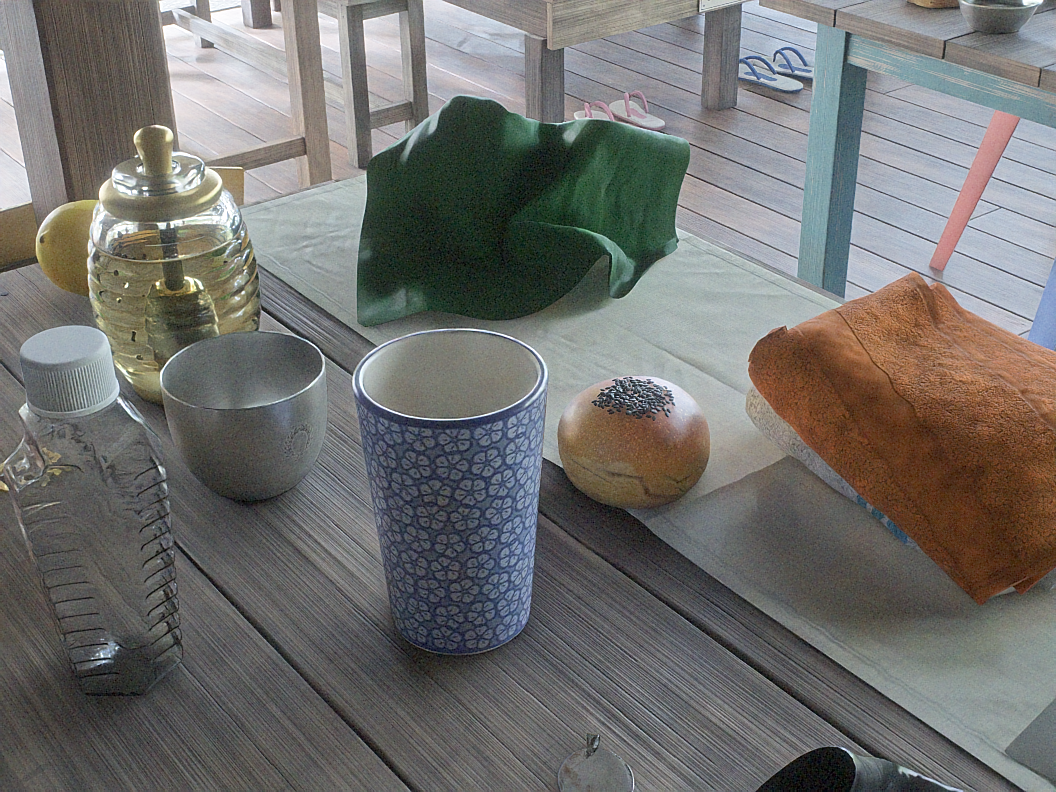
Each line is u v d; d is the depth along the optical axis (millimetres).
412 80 3662
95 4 1027
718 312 951
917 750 612
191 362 787
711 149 3739
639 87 4159
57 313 967
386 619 691
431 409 676
